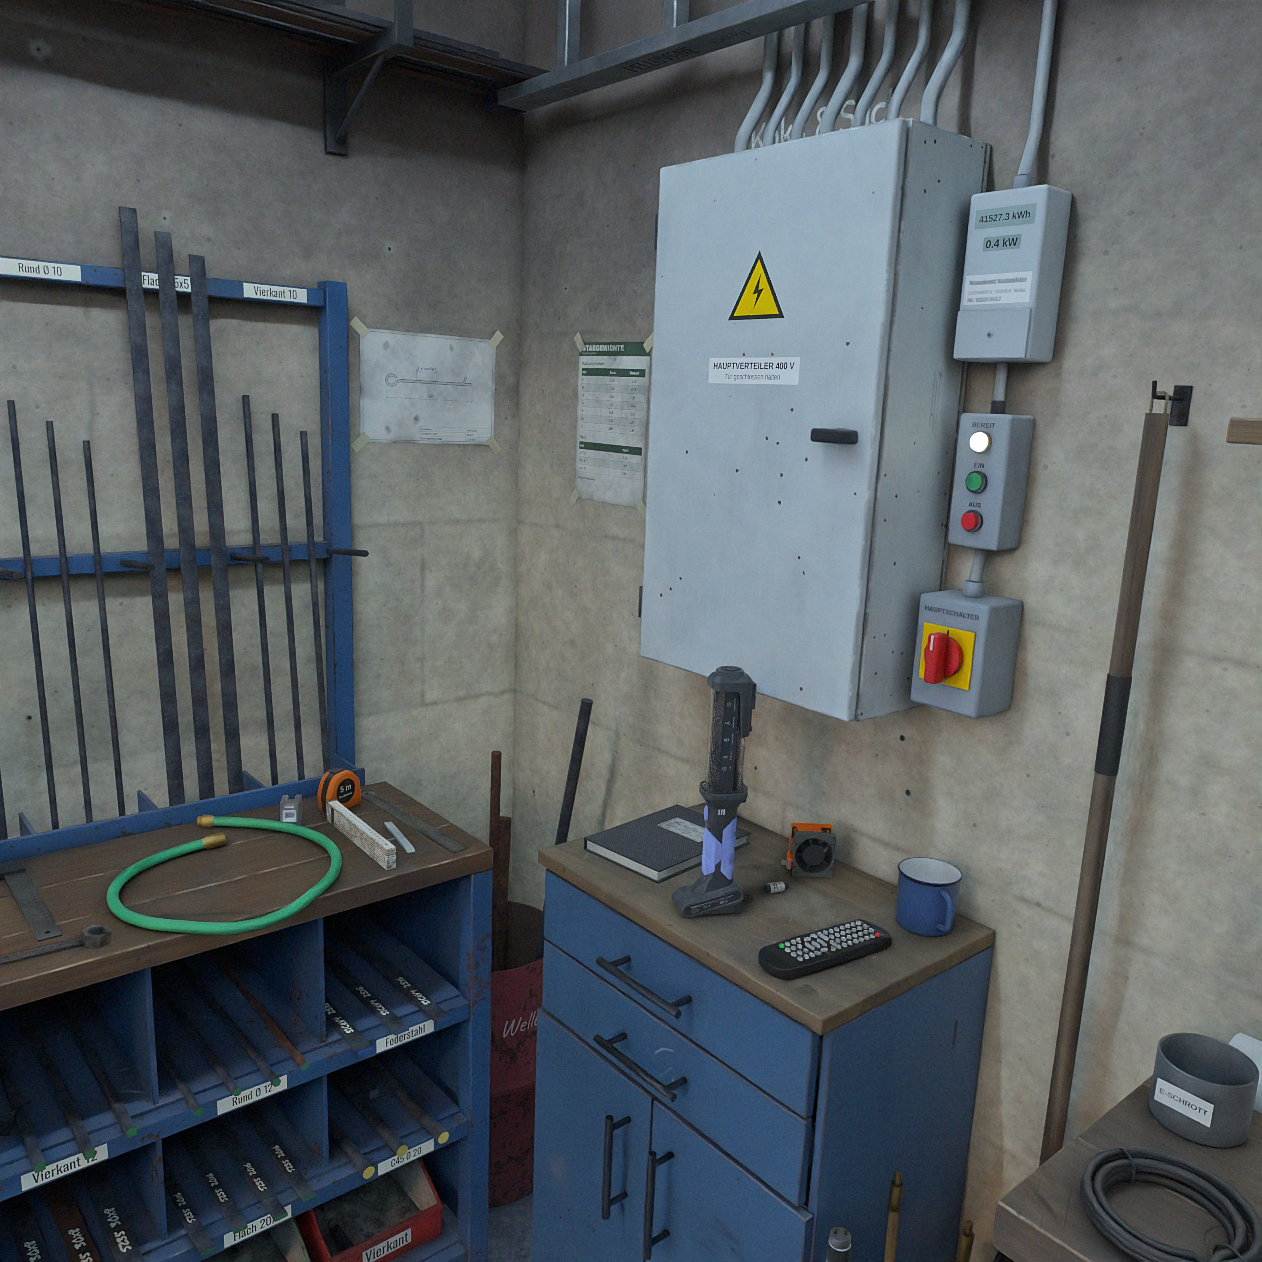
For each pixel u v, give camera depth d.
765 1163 1.333
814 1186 1.293
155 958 1.379
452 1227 2.066
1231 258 1.146
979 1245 1.541
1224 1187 0.976
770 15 1.457
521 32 2.054
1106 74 1.226
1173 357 1.203
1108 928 1.337
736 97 1.663
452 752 2.270
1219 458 1.177
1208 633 1.206
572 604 2.142
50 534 1.694
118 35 1.624
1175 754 1.249
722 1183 1.402
